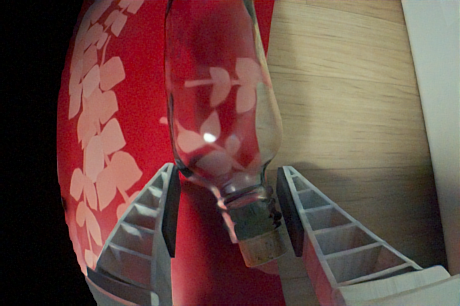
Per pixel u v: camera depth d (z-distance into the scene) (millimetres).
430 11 129
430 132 129
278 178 94
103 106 62
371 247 72
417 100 157
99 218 51
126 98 72
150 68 82
